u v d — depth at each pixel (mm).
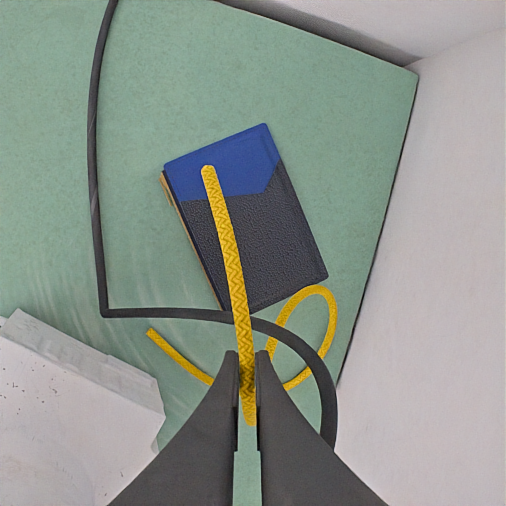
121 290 389
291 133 403
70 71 368
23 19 357
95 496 314
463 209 329
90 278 384
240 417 414
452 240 333
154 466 141
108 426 319
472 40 356
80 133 374
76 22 365
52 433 308
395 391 350
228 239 211
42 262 376
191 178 387
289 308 336
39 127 368
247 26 389
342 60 405
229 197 391
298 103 402
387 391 359
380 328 392
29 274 375
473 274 304
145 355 396
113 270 387
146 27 375
